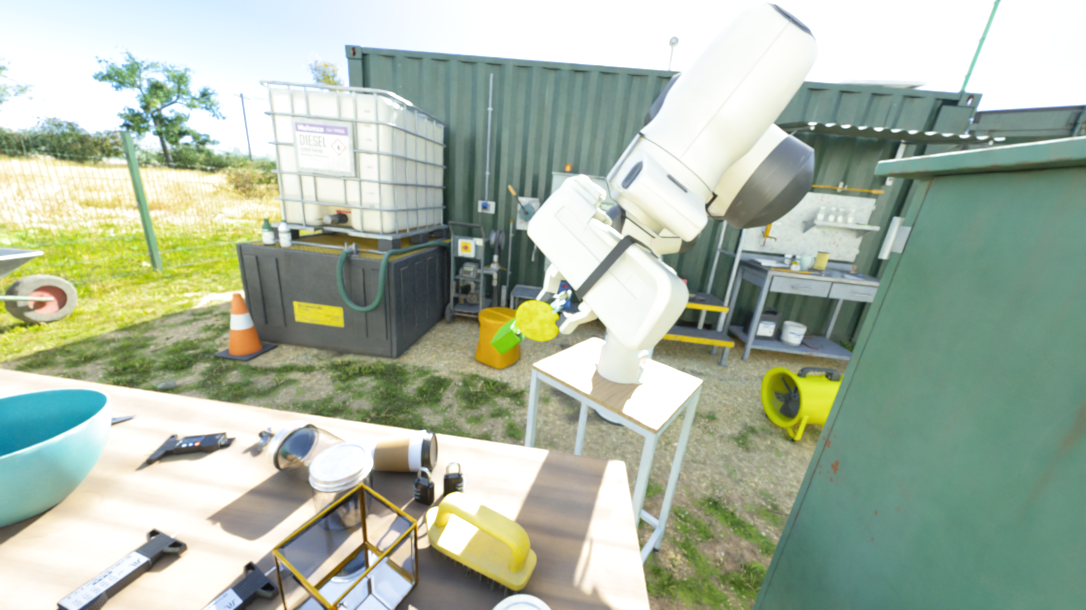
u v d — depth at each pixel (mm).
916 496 427
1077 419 303
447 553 424
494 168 3670
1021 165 344
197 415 655
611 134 3438
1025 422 336
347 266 2510
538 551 469
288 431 537
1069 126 2817
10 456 393
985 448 365
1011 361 352
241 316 2472
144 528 448
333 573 416
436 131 3282
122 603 371
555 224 378
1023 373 342
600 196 371
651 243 728
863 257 3552
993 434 359
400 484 550
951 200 427
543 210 392
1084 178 316
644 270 293
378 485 545
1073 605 293
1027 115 2946
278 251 2528
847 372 553
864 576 482
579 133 3483
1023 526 329
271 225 2586
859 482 506
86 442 455
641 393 1061
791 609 609
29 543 418
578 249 352
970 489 373
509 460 622
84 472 470
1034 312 339
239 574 408
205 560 419
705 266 3731
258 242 2666
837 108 3222
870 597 470
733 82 255
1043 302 333
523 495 553
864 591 479
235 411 676
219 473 537
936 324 427
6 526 434
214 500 494
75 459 447
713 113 263
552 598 416
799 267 3153
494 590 418
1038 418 327
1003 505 345
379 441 565
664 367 1248
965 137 2563
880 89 3125
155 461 544
